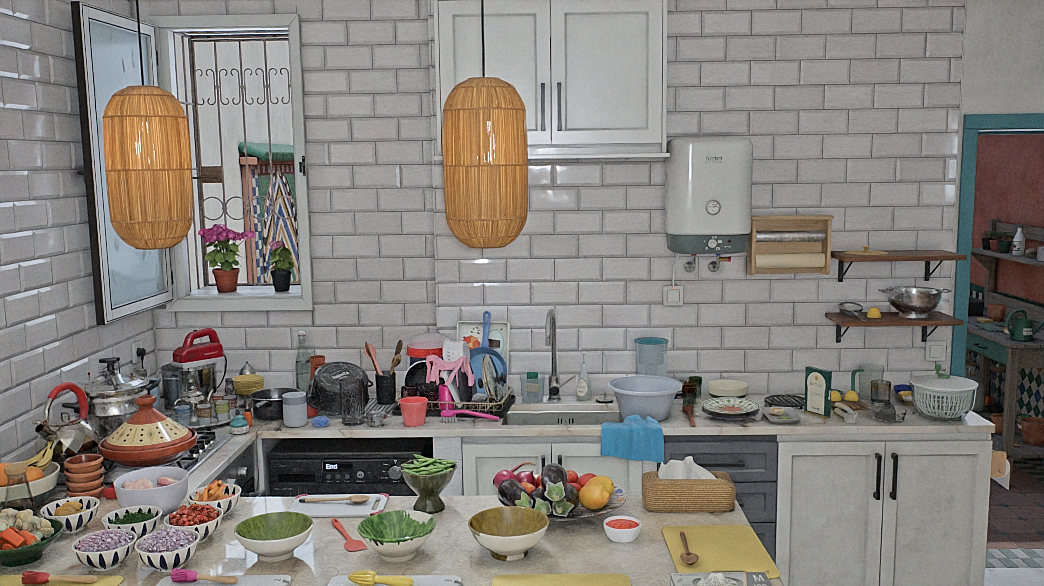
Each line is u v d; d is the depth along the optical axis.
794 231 3.846
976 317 6.364
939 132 3.863
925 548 3.593
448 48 3.524
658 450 3.537
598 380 4.034
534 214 3.937
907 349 3.993
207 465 3.168
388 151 4.010
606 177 3.908
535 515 2.476
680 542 2.467
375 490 3.649
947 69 3.819
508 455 3.559
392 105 3.982
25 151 3.129
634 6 3.489
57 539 2.556
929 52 3.812
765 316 3.980
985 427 3.511
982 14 3.785
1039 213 6.049
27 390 3.125
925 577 3.610
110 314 3.539
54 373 3.304
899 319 3.774
